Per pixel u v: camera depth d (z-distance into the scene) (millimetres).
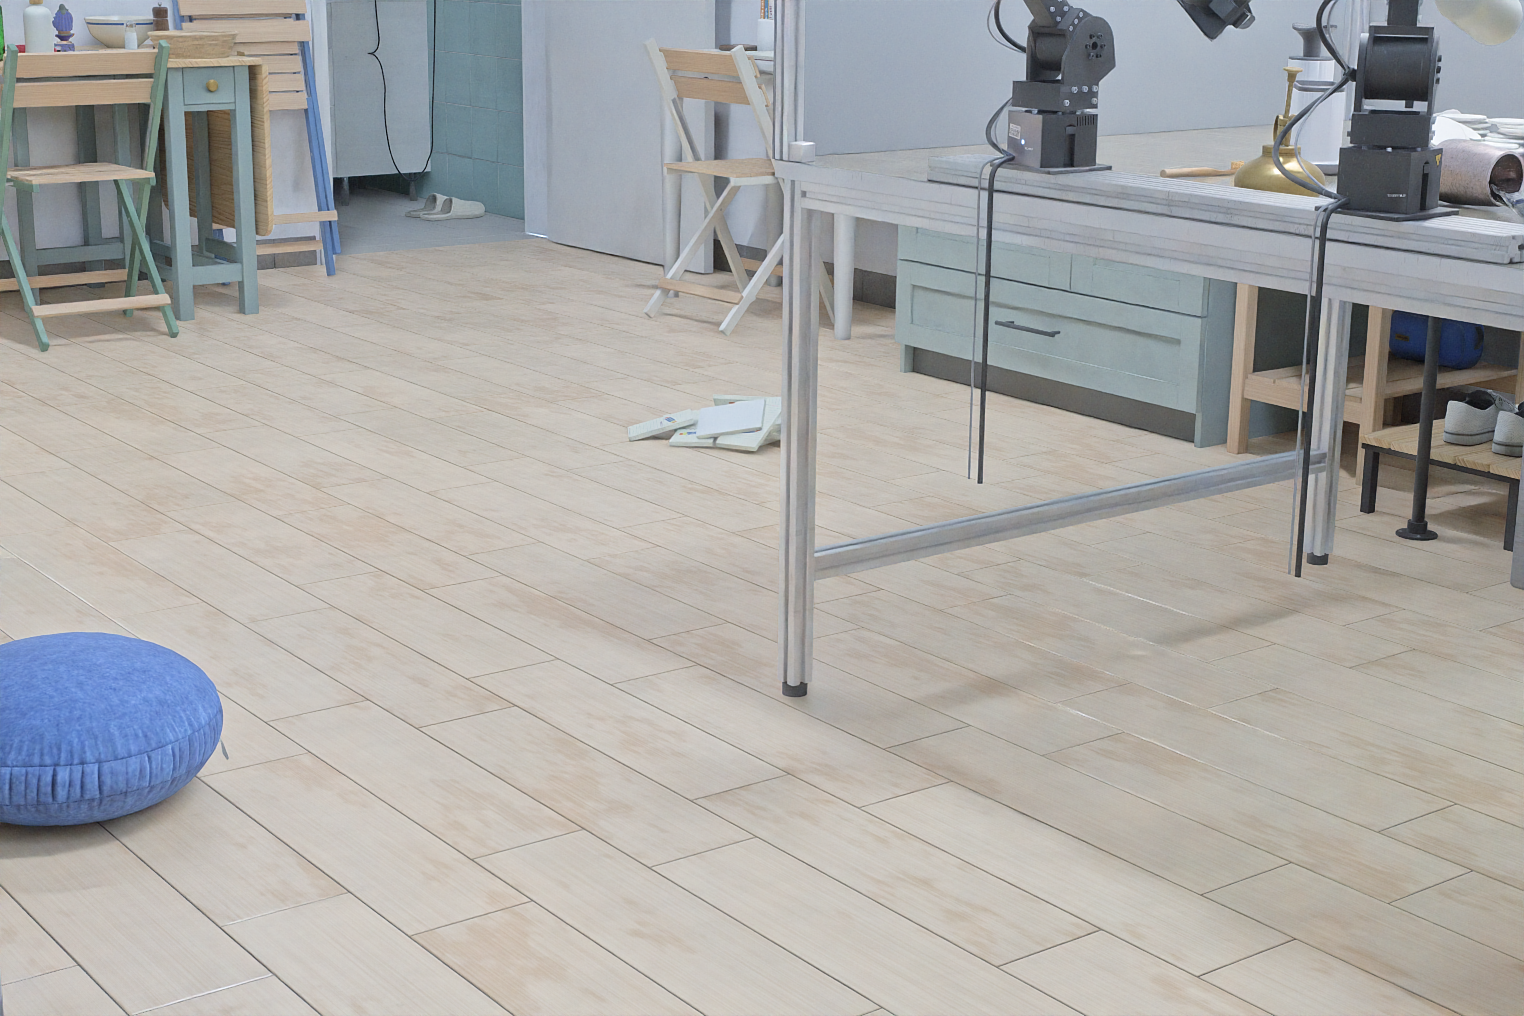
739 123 7346
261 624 3755
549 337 6313
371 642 3670
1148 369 5160
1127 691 3481
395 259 7685
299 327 6418
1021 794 3067
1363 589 4027
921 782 3105
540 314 6671
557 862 2830
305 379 5711
